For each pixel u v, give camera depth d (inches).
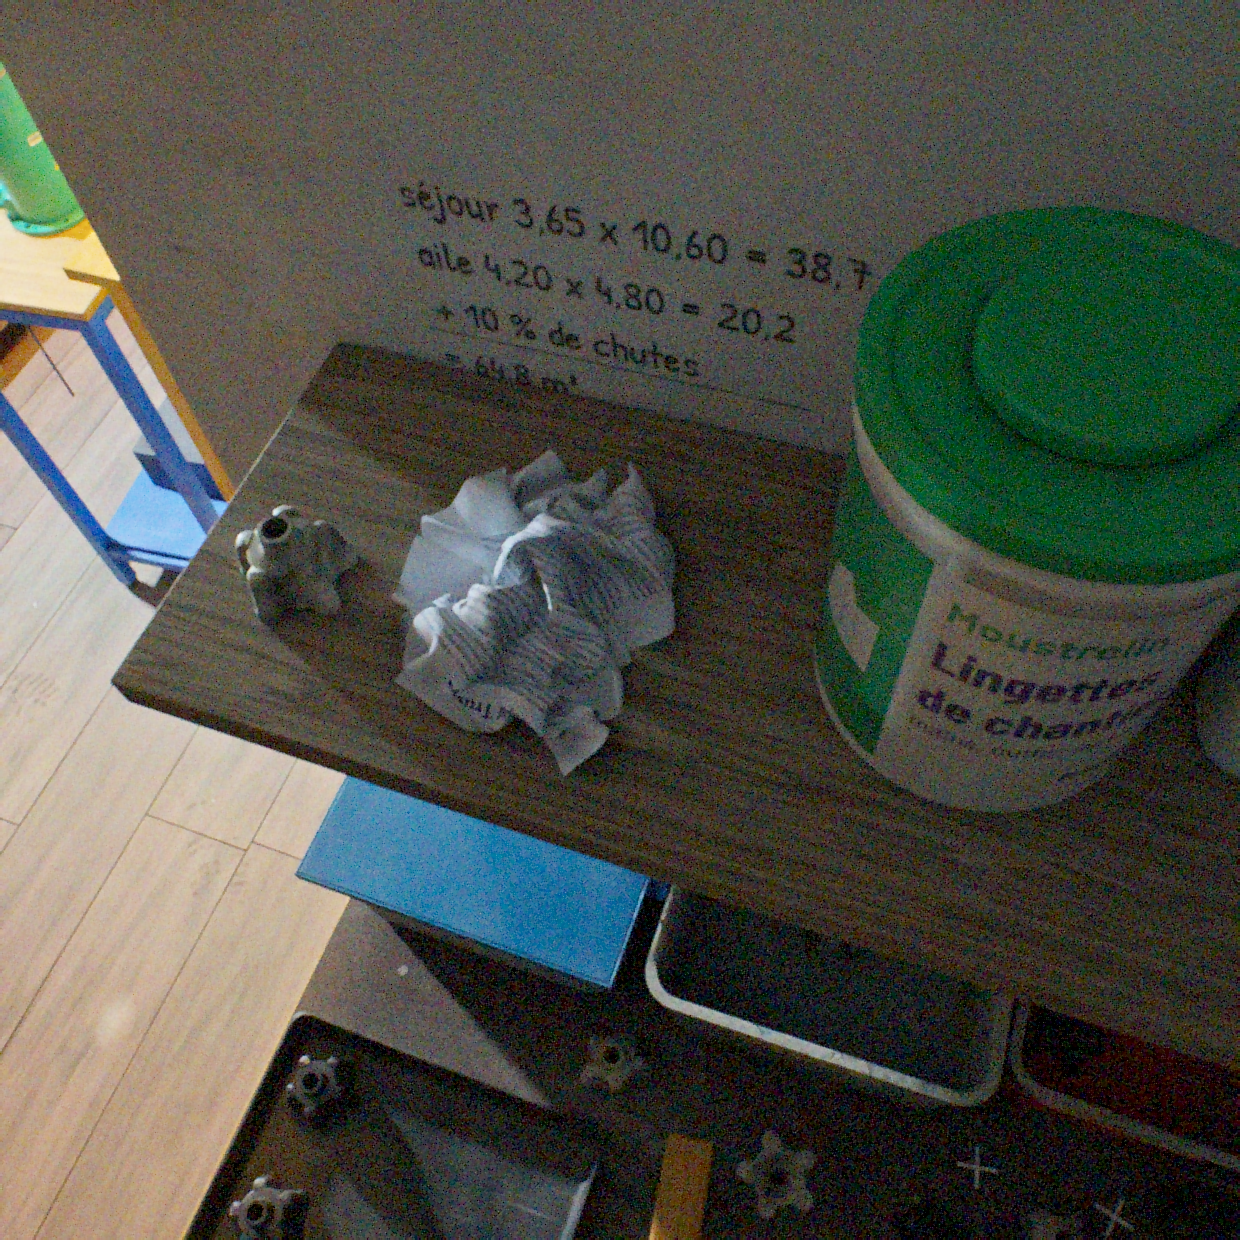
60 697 79.90
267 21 18.62
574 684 19.43
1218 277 14.16
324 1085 33.43
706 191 18.38
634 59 16.85
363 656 20.53
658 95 17.21
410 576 20.68
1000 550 12.43
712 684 19.78
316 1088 33.13
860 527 14.99
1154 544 11.90
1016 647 13.90
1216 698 17.90
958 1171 32.50
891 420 13.04
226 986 68.09
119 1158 63.16
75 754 77.34
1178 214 15.83
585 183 19.12
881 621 15.53
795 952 36.04
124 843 73.55
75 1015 67.66
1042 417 12.59
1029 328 13.32
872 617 15.71
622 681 19.11
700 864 18.03
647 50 16.65
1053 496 12.46
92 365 98.09
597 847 18.48
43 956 69.75
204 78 20.15
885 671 16.24
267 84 19.75
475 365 24.22
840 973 35.59
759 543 21.36
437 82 18.45
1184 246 14.39
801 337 20.29
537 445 23.01
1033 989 16.80
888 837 18.08
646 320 21.32
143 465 80.25
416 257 22.10
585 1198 31.66
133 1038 66.73
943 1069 33.82
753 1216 32.20
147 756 76.92
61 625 83.28
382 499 22.49
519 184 19.65
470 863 32.98
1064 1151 32.60
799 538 21.37
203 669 20.58
